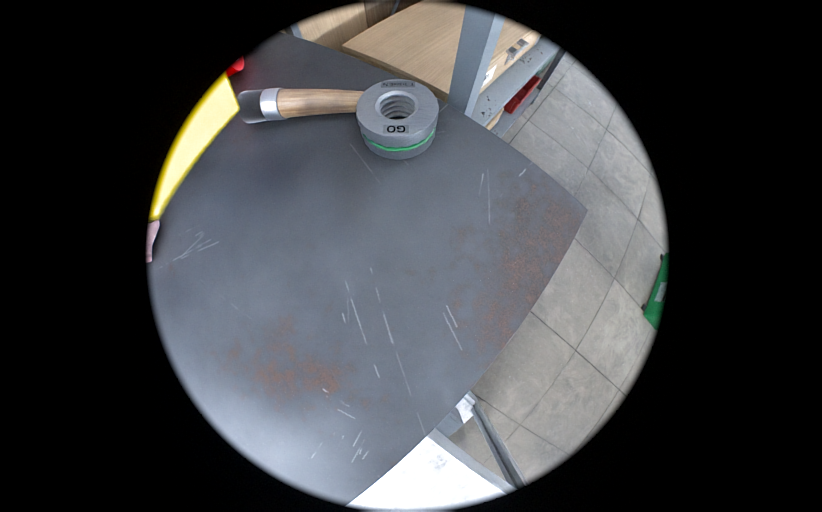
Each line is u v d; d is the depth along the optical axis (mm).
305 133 187
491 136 185
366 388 155
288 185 179
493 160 181
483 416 671
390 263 169
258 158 184
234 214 176
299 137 186
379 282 167
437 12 410
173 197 180
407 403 153
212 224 174
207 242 172
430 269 168
